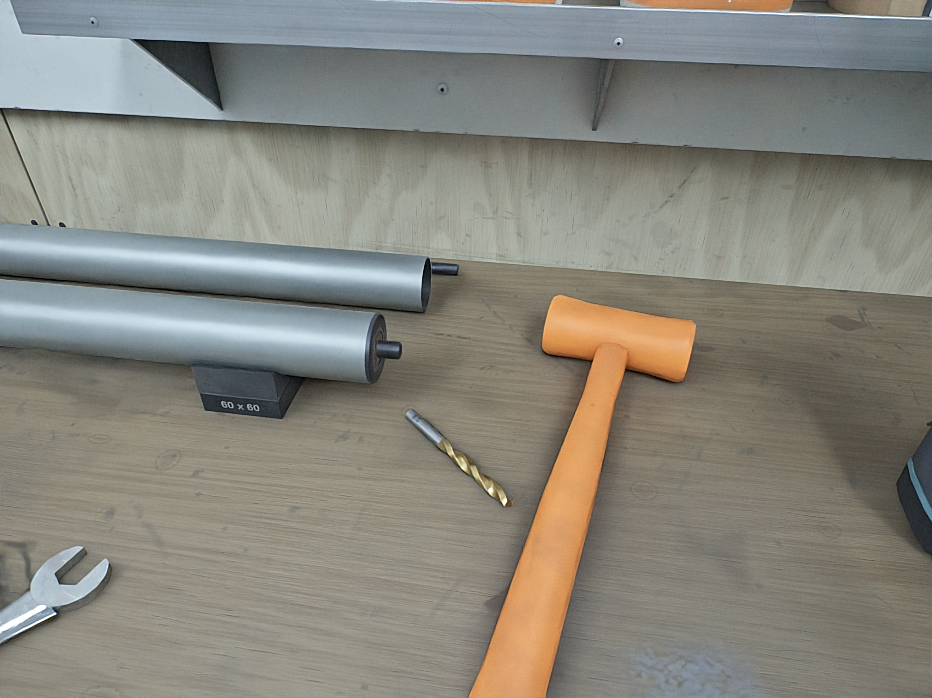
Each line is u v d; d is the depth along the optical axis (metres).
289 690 0.310
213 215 0.718
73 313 0.448
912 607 0.348
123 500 0.402
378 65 0.578
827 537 0.385
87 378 0.498
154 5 0.434
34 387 0.489
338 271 0.554
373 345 0.435
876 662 0.324
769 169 0.601
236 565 0.365
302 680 0.314
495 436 0.451
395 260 0.555
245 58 0.592
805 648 0.329
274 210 0.703
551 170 0.632
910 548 0.379
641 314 0.494
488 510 0.399
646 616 0.342
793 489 0.414
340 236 0.711
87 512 0.394
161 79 0.615
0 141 0.702
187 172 0.691
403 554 0.372
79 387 0.490
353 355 0.426
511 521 0.392
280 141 0.655
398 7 0.413
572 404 0.479
